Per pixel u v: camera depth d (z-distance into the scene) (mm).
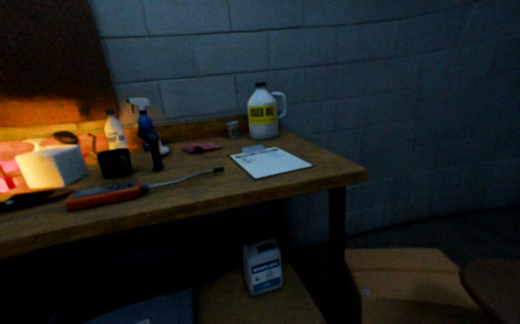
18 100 1260
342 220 942
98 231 700
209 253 1641
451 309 1107
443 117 1907
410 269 1249
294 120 1637
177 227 1640
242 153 1129
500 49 1845
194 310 1225
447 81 1830
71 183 974
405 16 1631
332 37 1555
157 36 1339
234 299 1297
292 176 855
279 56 1509
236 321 1185
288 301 1259
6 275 1483
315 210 1860
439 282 1187
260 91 1305
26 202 821
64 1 1206
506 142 2083
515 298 763
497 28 1796
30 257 1483
